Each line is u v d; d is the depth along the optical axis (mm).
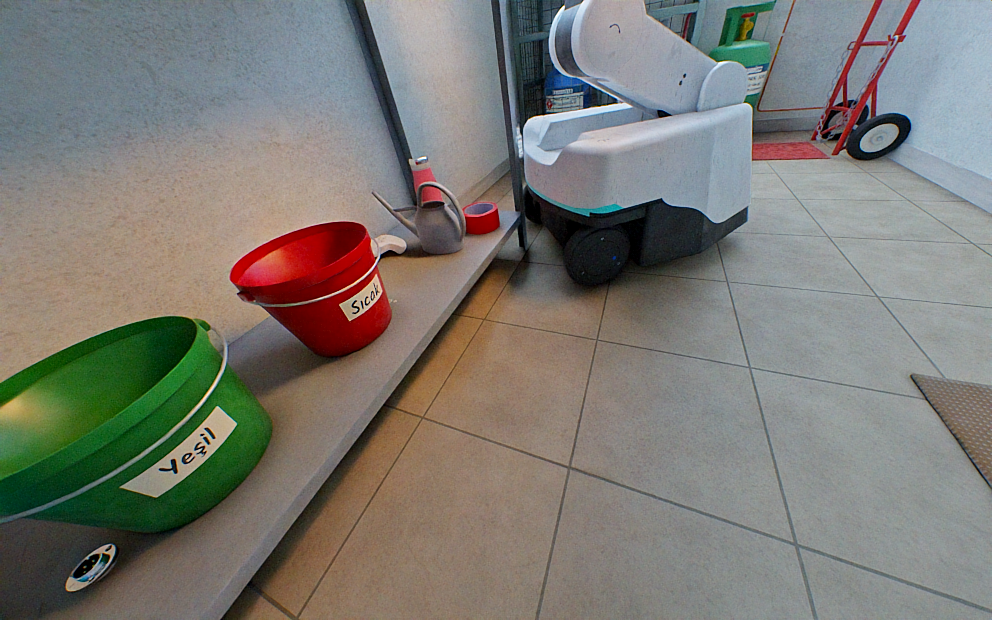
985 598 337
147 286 531
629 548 408
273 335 646
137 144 498
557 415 570
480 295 897
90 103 451
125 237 501
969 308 642
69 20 426
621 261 819
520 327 769
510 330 765
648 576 384
